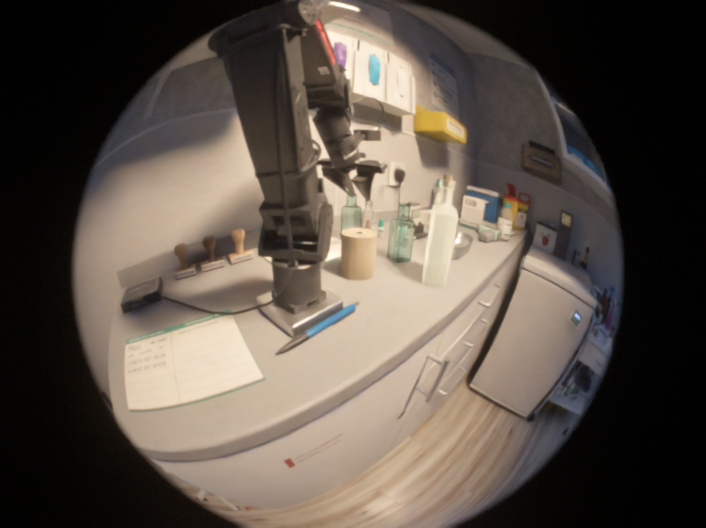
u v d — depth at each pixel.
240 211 0.477
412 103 0.584
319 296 0.291
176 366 0.180
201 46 0.110
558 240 0.814
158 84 0.128
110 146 0.124
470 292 0.371
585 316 0.472
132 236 0.304
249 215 0.496
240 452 0.155
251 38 0.064
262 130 0.155
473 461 0.633
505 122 0.921
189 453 0.098
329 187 0.611
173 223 0.375
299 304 0.272
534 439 0.550
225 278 0.380
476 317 0.564
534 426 0.657
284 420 0.161
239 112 0.138
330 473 0.366
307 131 0.182
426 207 0.930
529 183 0.967
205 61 0.210
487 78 0.808
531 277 0.726
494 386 0.938
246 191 0.468
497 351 0.914
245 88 0.117
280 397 0.181
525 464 0.383
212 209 0.430
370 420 0.325
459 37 0.548
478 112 1.044
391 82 0.499
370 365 0.225
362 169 0.395
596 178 0.289
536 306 0.721
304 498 0.412
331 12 0.136
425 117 0.675
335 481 0.455
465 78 0.853
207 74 0.251
